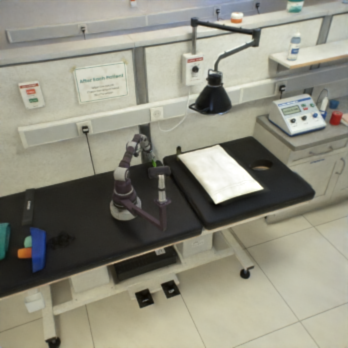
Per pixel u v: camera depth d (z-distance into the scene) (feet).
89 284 7.010
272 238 8.655
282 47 7.422
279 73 7.788
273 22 6.949
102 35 12.012
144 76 6.673
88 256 5.465
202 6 12.580
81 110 6.638
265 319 7.006
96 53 6.121
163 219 5.135
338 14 7.440
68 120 6.539
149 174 4.746
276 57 7.228
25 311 7.337
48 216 6.215
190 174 6.975
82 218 6.151
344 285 7.573
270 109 7.865
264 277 7.771
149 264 7.258
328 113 8.222
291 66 6.864
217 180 6.343
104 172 7.213
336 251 8.291
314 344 6.610
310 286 7.569
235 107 7.903
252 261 8.121
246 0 12.983
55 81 6.163
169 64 6.725
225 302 7.317
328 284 7.599
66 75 6.168
